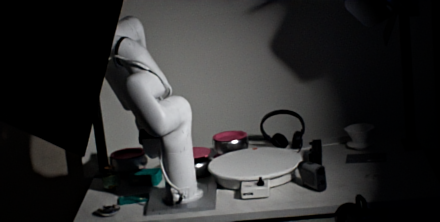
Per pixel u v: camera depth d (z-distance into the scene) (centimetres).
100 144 357.9
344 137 370.0
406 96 347.9
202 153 345.2
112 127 385.8
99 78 273.0
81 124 272.5
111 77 326.0
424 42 372.5
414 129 350.7
